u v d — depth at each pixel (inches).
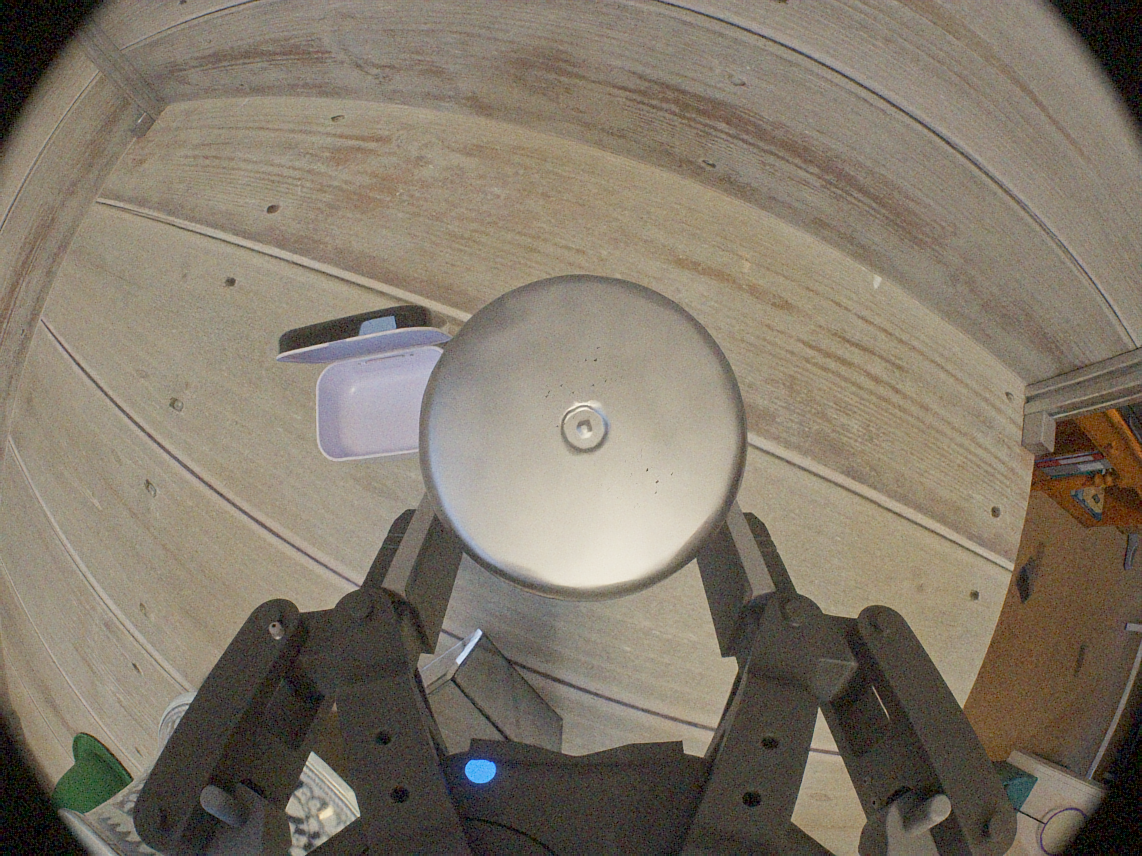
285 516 10.41
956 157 6.18
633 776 1.98
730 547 3.66
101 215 12.21
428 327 7.91
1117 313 5.49
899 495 10.55
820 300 11.30
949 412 10.89
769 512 10.50
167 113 13.08
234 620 9.95
